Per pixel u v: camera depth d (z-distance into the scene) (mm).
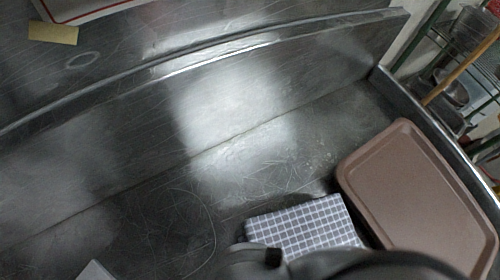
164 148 319
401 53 687
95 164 252
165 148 321
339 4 301
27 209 228
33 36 123
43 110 174
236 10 224
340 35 323
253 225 290
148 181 362
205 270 303
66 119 176
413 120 489
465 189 383
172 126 287
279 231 287
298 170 404
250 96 336
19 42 120
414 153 435
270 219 295
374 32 375
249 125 420
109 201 335
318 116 474
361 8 338
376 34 387
